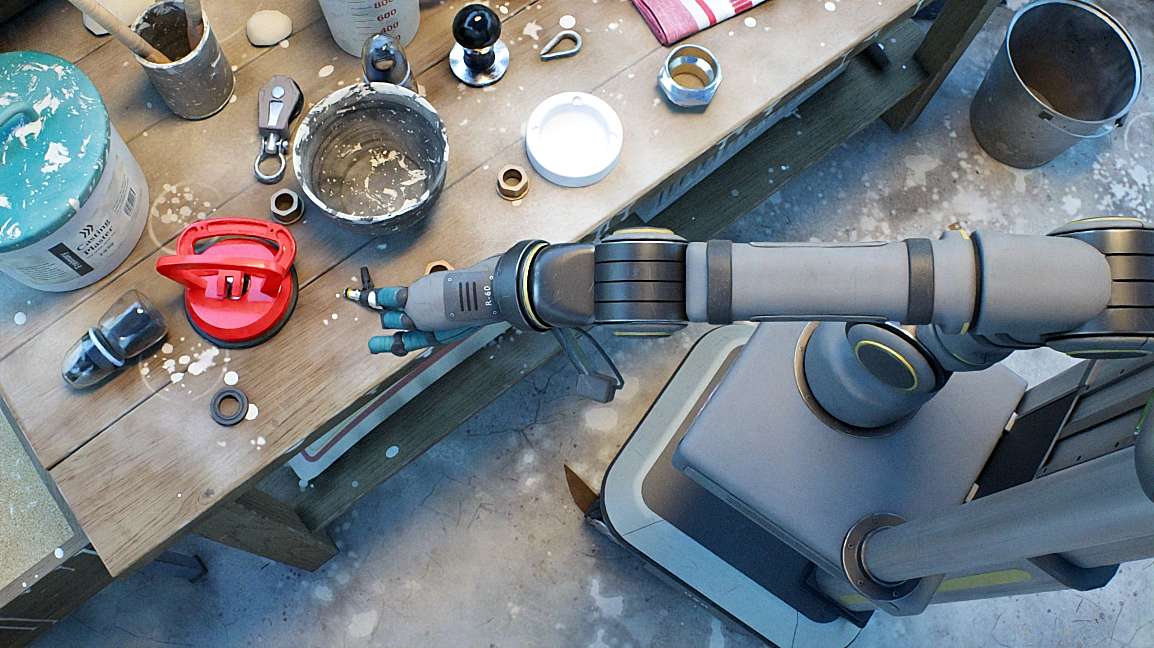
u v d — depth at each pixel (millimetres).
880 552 924
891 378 885
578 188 1037
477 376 1622
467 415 1603
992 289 584
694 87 1077
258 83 1062
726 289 622
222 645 1696
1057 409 925
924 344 833
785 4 1113
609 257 642
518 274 681
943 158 2020
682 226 1710
